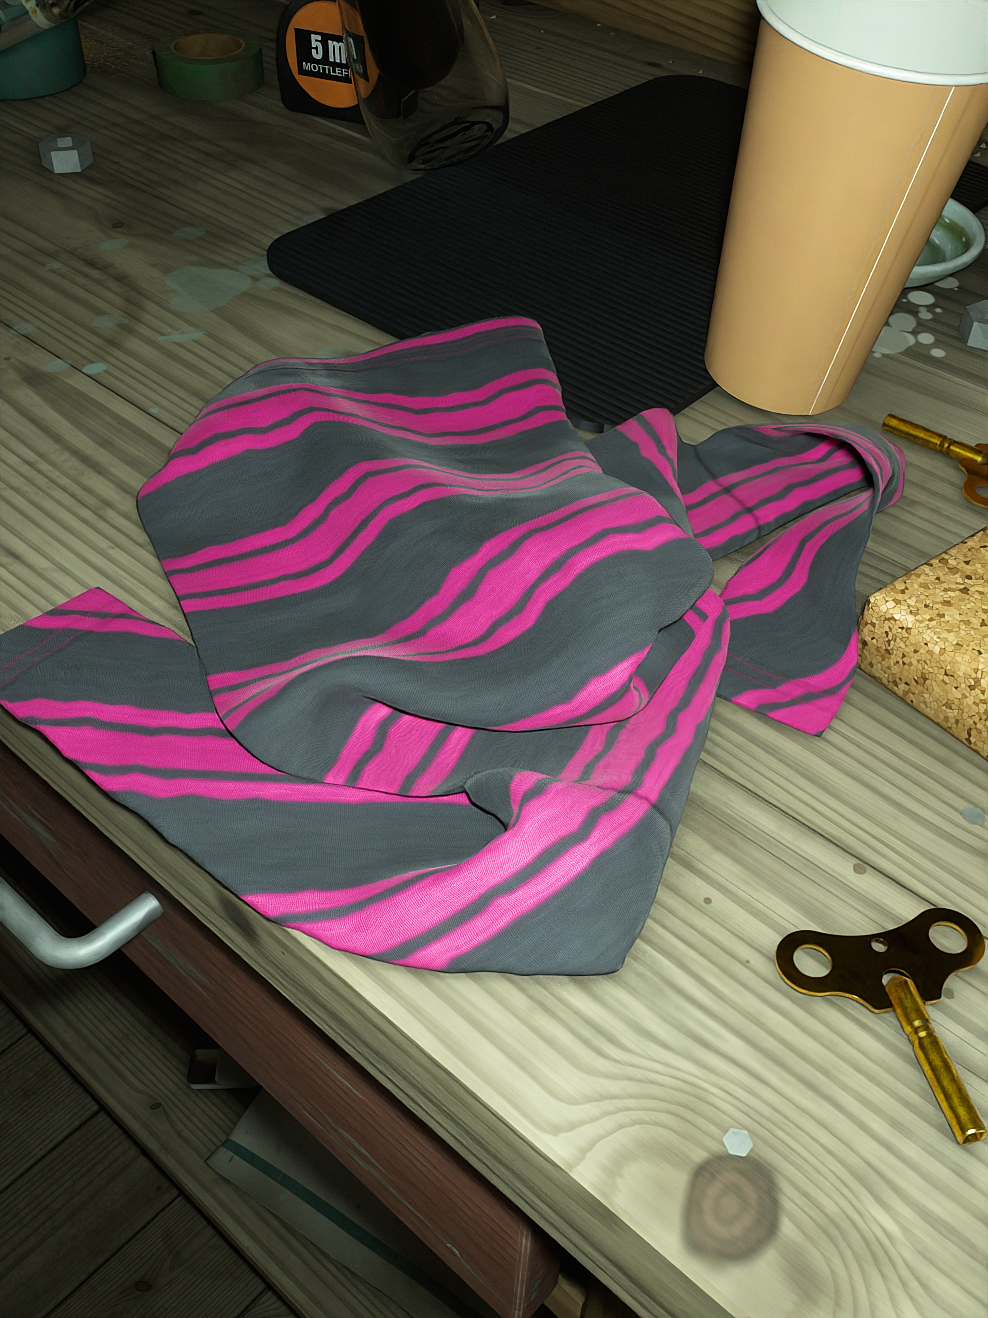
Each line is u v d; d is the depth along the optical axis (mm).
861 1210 273
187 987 459
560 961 309
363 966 314
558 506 383
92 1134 1186
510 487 420
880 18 452
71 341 524
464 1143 314
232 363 515
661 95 725
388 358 495
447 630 382
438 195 622
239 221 607
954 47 445
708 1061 297
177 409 490
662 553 362
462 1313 886
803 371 478
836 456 468
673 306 548
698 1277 263
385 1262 912
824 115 404
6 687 376
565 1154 281
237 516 431
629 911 314
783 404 491
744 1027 304
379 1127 390
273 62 762
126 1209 1137
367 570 402
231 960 407
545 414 470
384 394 476
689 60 781
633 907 315
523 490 414
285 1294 924
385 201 616
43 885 1174
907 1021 300
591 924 310
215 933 365
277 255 573
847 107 399
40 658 384
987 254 601
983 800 357
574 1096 290
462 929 309
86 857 463
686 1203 273
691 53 790
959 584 380
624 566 355
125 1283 1091
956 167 422
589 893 311
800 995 311
